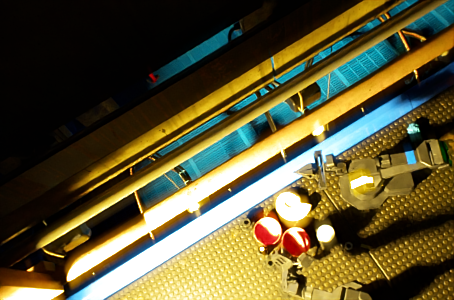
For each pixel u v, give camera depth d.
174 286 1.827
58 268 1.188
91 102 0.815
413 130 1.845
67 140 0.872
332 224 1.794
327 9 0.823
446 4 3.058
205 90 0.833
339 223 1.790
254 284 1.765
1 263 1.010
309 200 1.852
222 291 1.780
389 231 1.740
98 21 0.671
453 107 1.884
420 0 1.106
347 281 1.700
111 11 0.668
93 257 1.185
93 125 0.874
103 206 1.021
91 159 0.827
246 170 1.212
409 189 1.759
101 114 1.043
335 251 1.752
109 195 1.021
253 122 3.005
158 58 0.809
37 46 0.651
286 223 1.833
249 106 1.086
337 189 1.846
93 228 2.937
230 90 1.035
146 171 1.027
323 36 1.052
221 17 0.807
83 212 1.018
